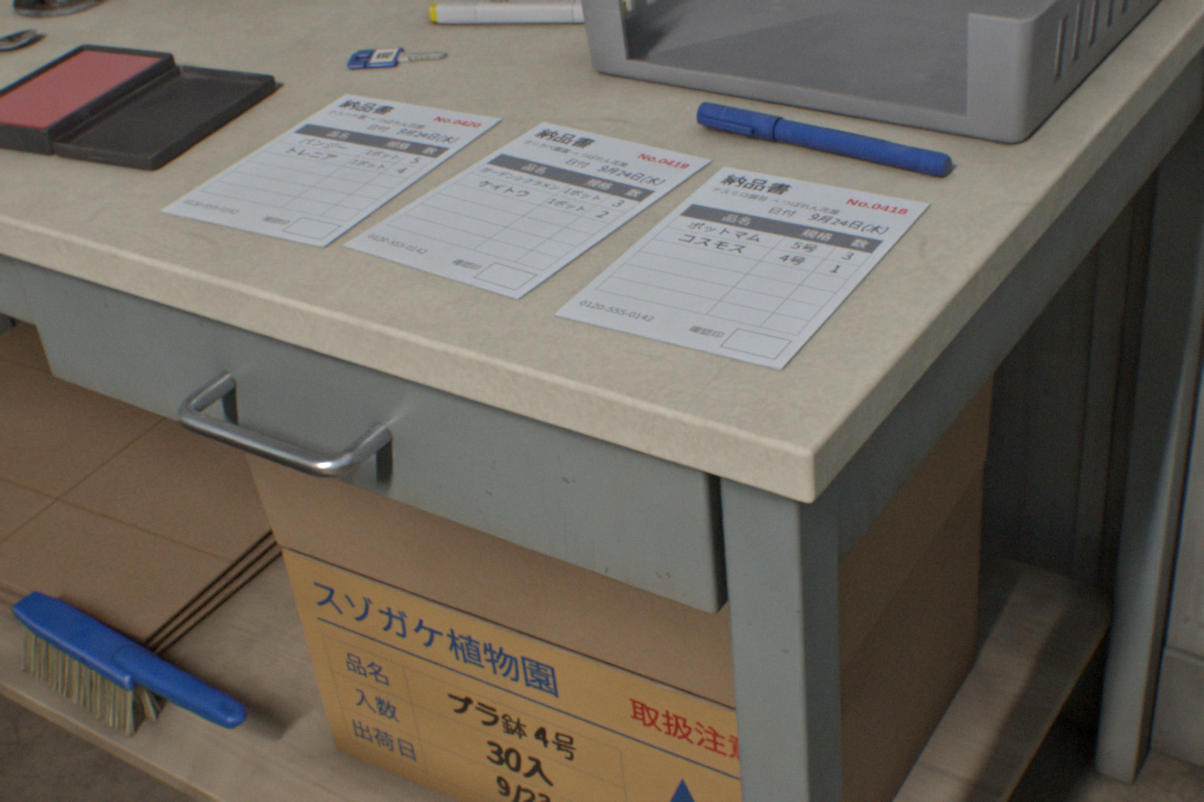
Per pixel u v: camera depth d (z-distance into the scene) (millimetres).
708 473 631
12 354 1746
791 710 679
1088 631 1273
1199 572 1291
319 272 722
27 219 799
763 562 641
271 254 742
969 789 1150
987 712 1211
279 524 1104
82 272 787
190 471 1527
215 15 1027
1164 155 977
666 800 1043
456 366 661
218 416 806
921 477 1010
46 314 850
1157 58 835
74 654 1279
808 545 634
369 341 686
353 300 698
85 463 1555
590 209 746
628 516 667
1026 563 1388
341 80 912
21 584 1406
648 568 677
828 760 716
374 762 1220
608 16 855
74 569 1417
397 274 714
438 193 775
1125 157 906
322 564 1113
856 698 1021
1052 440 1305
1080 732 1435
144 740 1268
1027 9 896
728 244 706
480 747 1129
